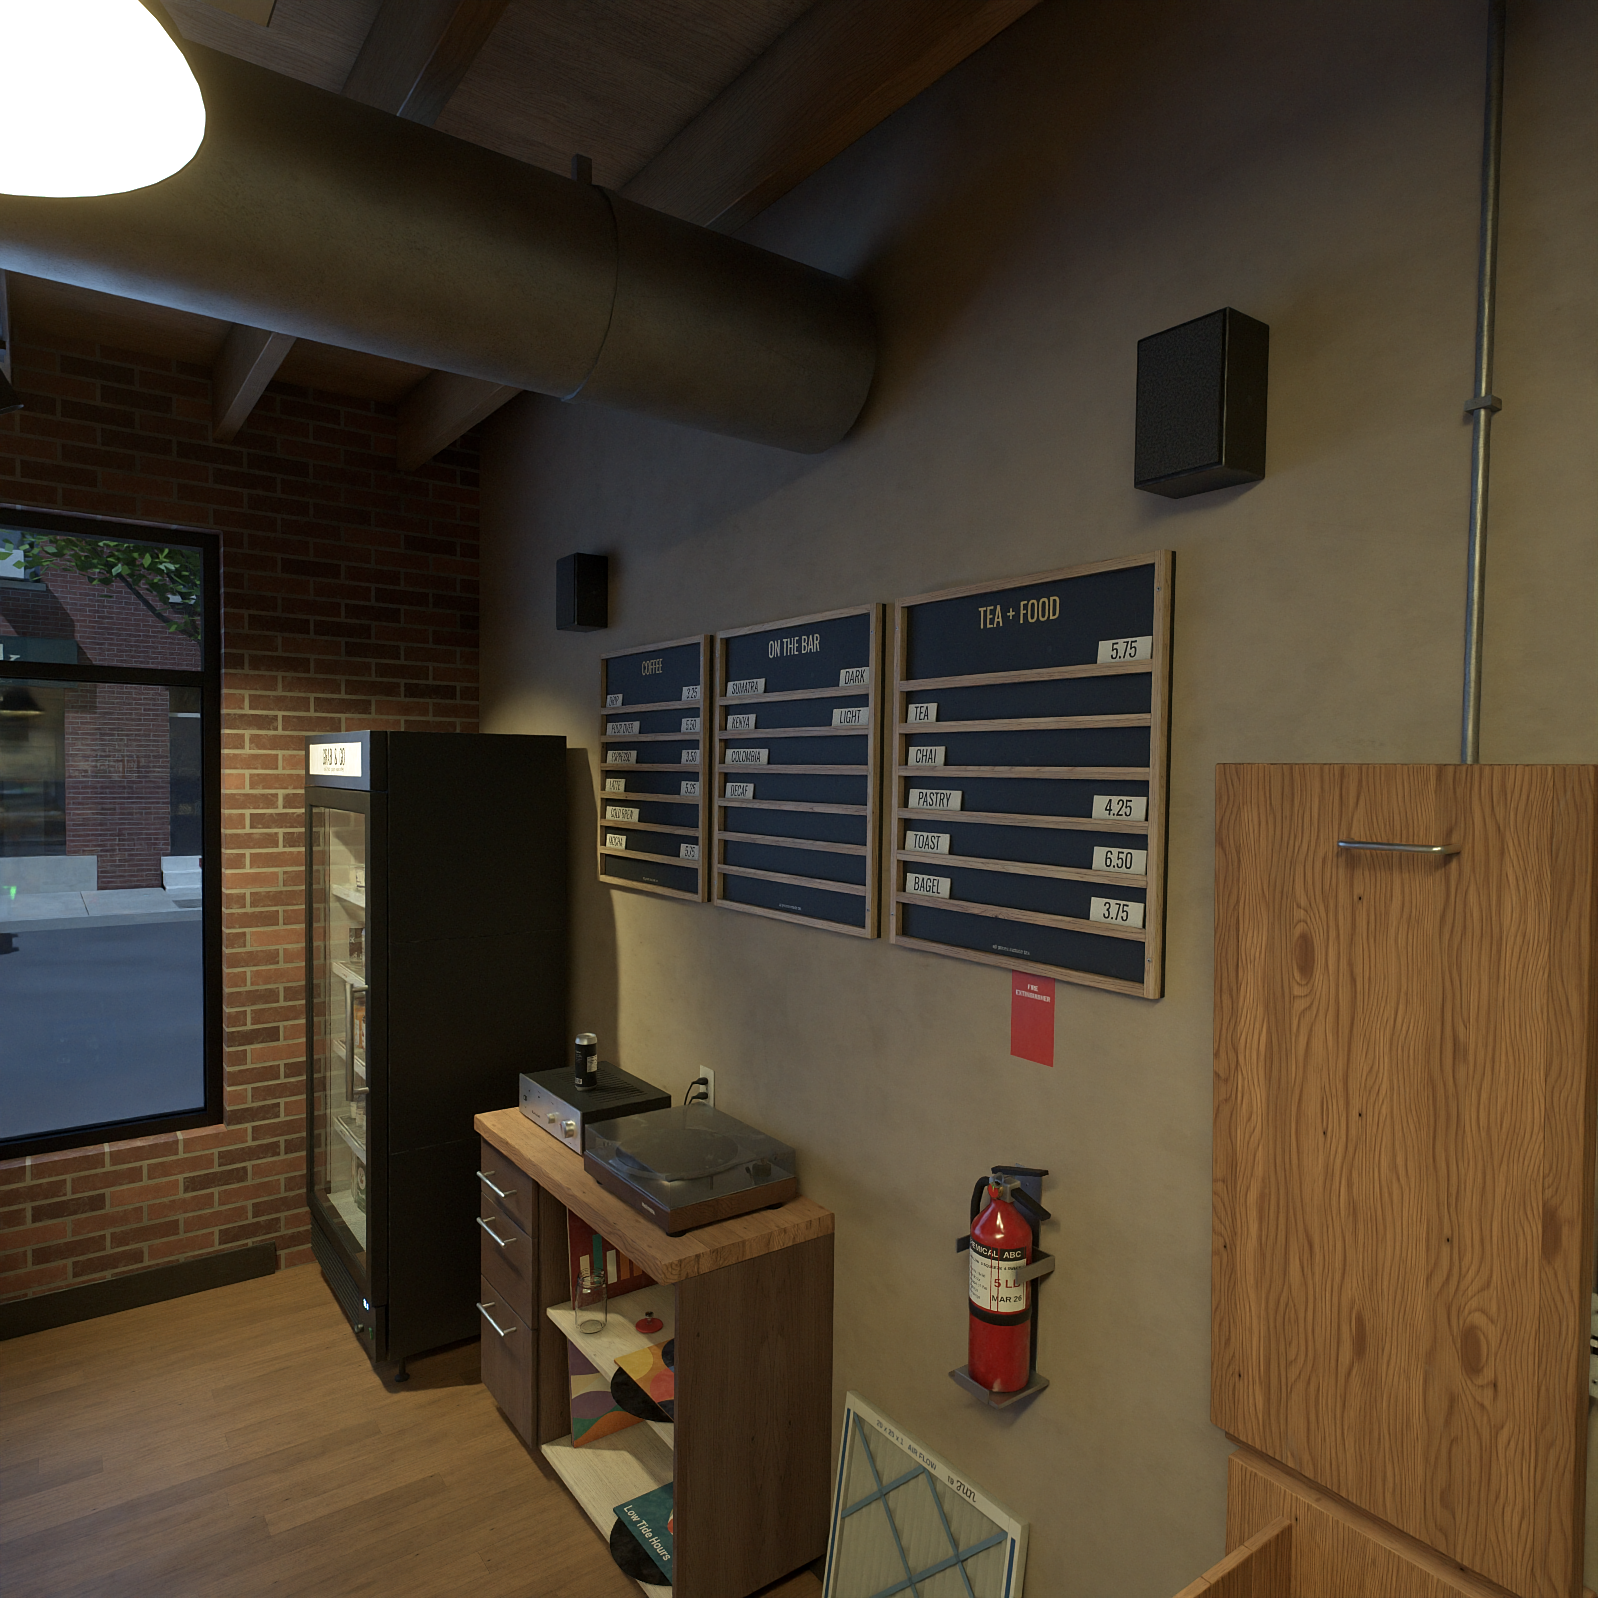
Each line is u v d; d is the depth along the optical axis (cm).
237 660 368.0
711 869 277.2
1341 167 142.8
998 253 193.2
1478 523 127.7
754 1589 226.8
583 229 175.8
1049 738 183.3
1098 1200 177.5
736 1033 268.3
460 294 168.2
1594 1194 115.3
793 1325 230.4
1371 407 140.0
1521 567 126.2
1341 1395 135.5
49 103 51.3
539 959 333.2
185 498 356.9
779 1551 230.5
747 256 197.7
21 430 330.2
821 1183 240.0
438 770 312.3
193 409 357.3
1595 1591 121.4
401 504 398.5
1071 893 179.8
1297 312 148.0
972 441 199.0
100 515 343.1
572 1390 272.0
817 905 238.0
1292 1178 139.5
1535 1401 117.6
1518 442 126.3
